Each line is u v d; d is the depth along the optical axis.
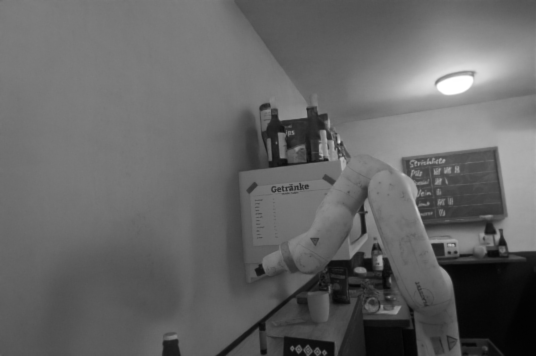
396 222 0.651
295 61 2.101
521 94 2.966
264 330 1.041
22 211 0.525
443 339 0.684
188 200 0.982
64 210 0.596
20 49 0.548
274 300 1.587
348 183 0.802
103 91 0.713
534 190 2.925
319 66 2.190
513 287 2.904
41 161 0.564
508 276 2.923
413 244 0.635
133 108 0.798
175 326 0.861
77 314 0.598
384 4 1.584
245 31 1.594
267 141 1.421
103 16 0.734
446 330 0.686
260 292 1.432
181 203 0.946
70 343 0.578
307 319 1.383
